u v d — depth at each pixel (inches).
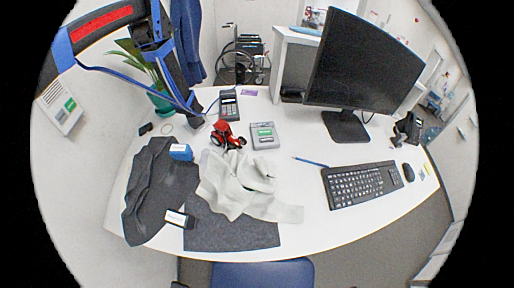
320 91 15.48
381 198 13.62
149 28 6.42
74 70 5.66
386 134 21.45
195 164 15.64
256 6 58.32
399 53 9.16
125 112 16.49
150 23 6.05
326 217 12.91
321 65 12.65
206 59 59.44
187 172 15.69
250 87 27.40
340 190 14.09
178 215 9.76
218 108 23.02
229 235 11.68
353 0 85.95
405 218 32.19
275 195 14.60
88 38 2.52
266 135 18.40
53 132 4.16
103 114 11.85
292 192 14.82
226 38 74.65
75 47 2.01
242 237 11.64
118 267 8.84
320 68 12.96
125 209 11.37
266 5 57.78
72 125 6.44
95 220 8.49
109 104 12.79
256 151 18.04
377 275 21.51
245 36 70.50
